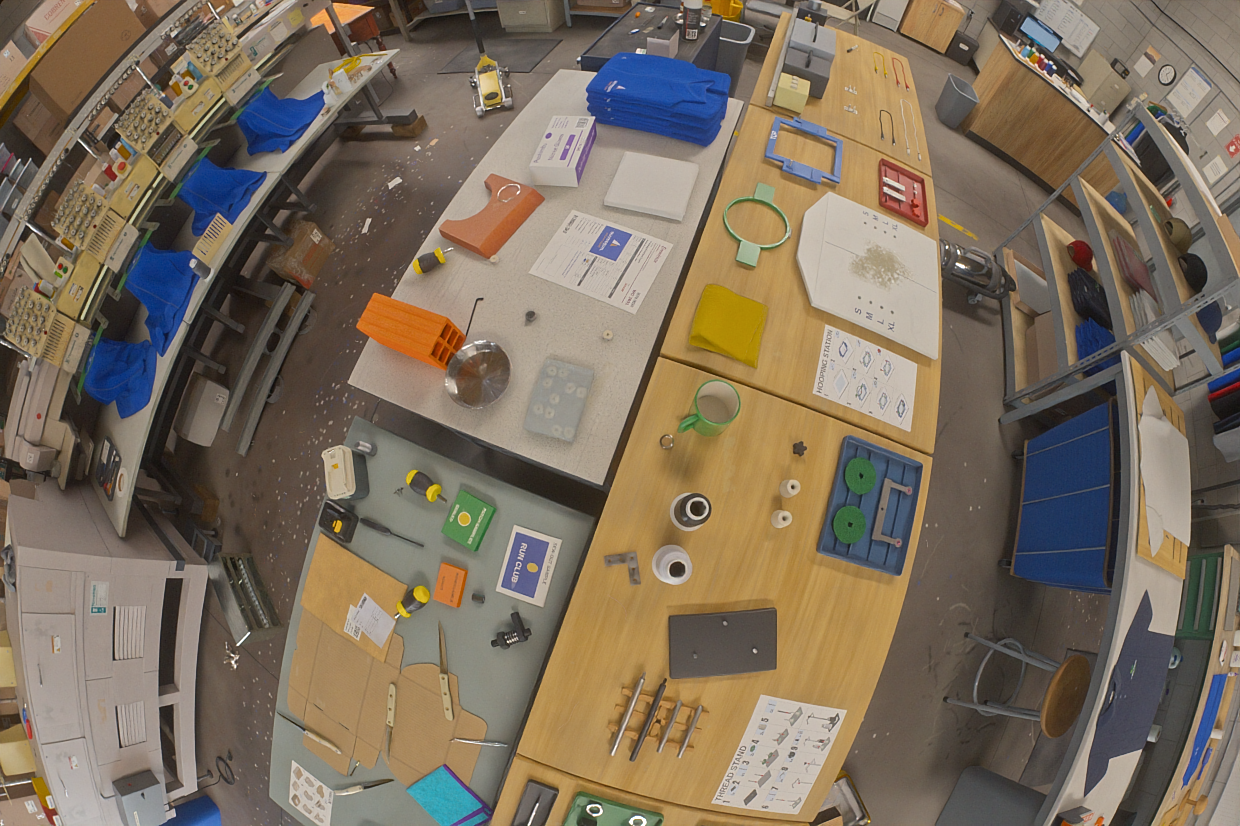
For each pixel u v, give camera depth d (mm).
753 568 730
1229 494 812
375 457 908
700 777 626
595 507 1647
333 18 1555
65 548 515
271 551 1579
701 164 1023
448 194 2079
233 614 1254
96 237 639
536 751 642
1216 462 990
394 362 882
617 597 721
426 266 909
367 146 2265
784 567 729
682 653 675
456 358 844
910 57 2692
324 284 1952
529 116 1094
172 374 1603
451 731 745
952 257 1685
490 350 868
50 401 602
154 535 1117
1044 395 1550
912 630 1483
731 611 702
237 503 1635
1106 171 1609
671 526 752
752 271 885
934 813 1198
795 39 1019
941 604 1505
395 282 1931
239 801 1136
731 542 743
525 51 2500
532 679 786
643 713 662
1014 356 1706
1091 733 551
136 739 653
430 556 852
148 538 1058
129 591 826
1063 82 1322
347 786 683
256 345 1657
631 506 762
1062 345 1320
